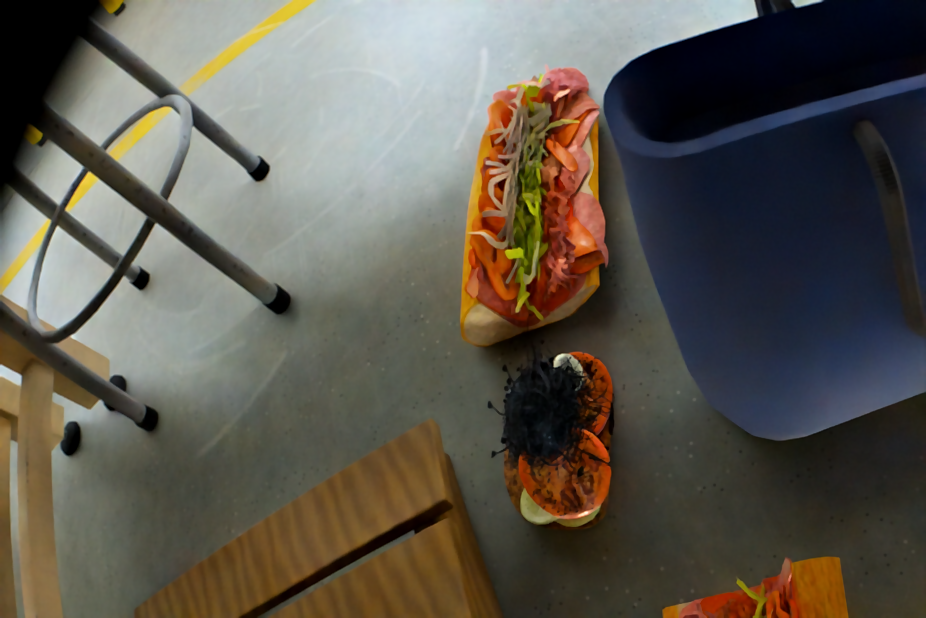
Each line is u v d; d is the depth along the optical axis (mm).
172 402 622
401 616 440
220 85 768
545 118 626
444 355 607
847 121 279
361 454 588
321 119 709
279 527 497
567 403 517
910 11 304
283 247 659
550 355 599
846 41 310
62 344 517
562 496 532
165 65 822
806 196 301
